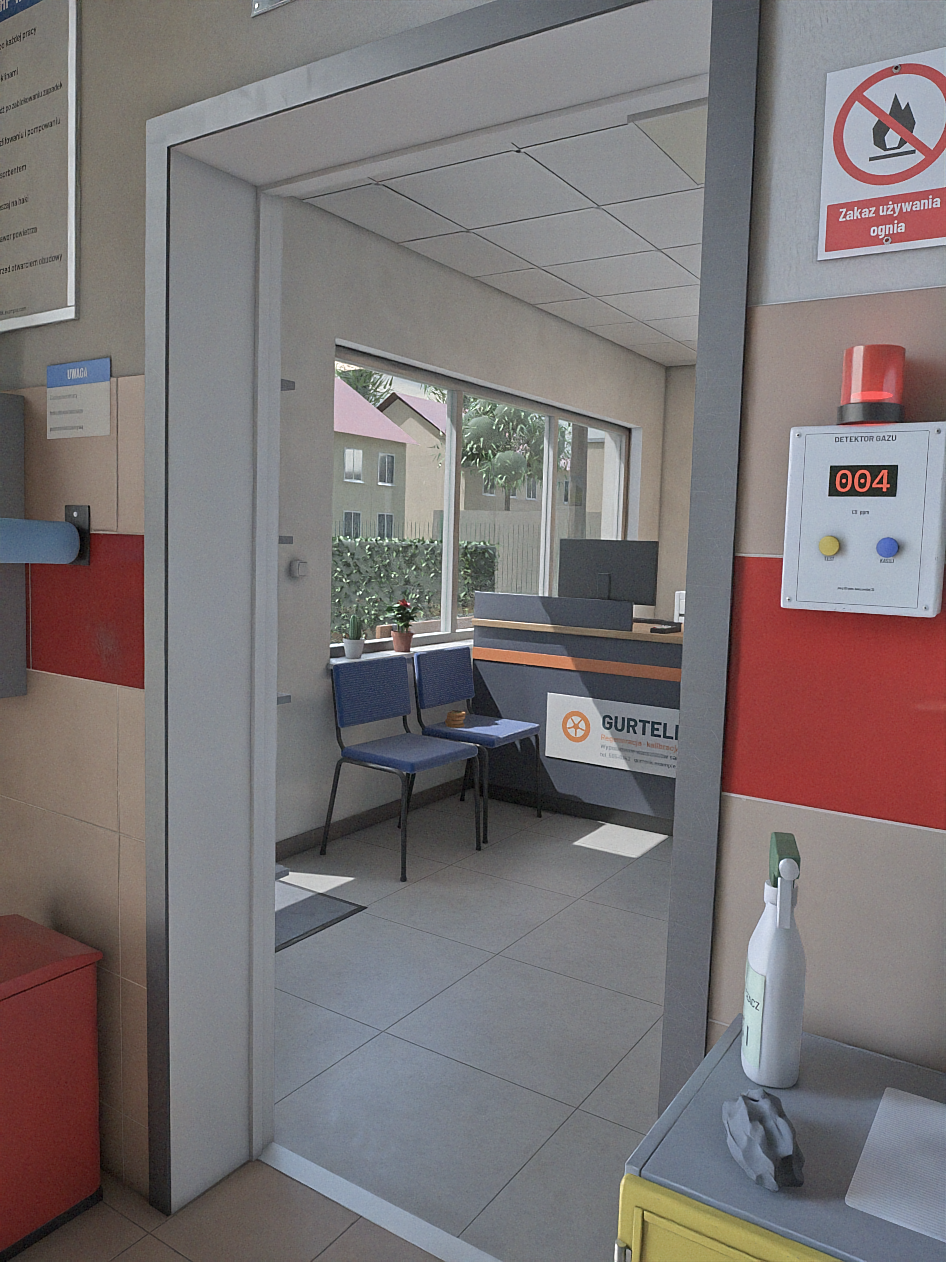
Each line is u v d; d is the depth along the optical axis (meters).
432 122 1.522
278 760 3.834
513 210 3.758
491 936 3.197
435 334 4.524
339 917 3.309
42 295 1.886
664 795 4.328
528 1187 1.950
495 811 4.671
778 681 1.120
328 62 1.435
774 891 0.980
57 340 1.877
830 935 1.103
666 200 3.590
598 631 4.443
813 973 1.117
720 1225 0.777
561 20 1.216
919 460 0.967
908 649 1.039
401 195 3.619
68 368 1.853
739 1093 0.959
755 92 1.086
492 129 1.529
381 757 3.773
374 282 4.117
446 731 4.308
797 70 1.069
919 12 0.996
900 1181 0.823
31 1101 1.712
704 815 1.173
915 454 0.968
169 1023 1.800
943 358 1.002
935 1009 1.043
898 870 1.057
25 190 1.899
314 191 3.608
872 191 1.029
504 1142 2.097
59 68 1.816
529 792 4.764
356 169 1.699
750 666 1.138
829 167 1.052
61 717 1.936
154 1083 1.826
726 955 1.175
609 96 1.412
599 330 5.862
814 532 1.029
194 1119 1.869
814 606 1.034
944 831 1.029
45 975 1.718
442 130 1.551
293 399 3.754
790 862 0.928
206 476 1.779
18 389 1.955
